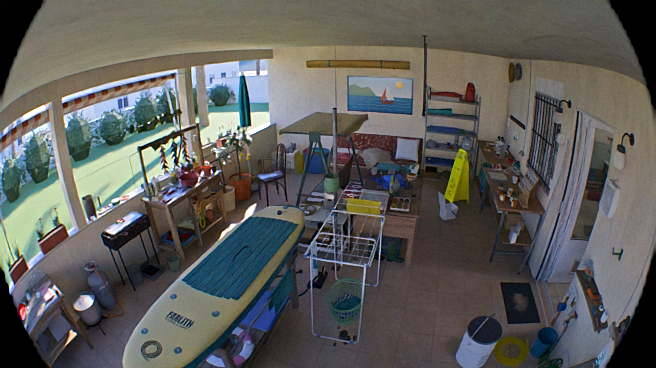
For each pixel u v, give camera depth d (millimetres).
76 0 390
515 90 4719
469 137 5719
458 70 5454
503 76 5170
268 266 2379
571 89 2380
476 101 5499
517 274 3275
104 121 9643
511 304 2814
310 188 5930
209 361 2124
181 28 1450
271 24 1859
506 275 3296
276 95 6862
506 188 3703
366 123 6470
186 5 901
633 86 1019
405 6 1184
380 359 2417
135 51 2111
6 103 1056
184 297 1985
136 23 979
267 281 2250
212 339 1663
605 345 975
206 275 2233
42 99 1885
